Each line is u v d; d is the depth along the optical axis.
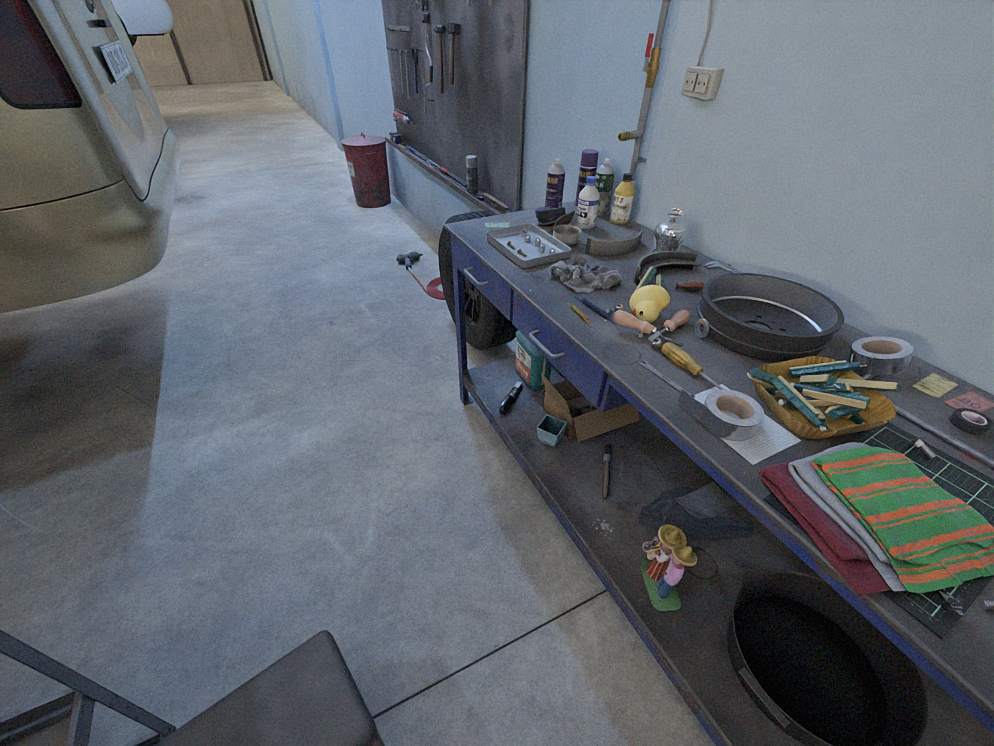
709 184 1.331
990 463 0.744
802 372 0.886
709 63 1.225
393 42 3.226
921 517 0.638
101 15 1.788
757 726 1.030
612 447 1.691
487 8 2.040
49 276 1.332
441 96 2.756
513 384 1.979
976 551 0.614
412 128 3.386
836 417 0.771
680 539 1.179
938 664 0.528
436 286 3.037
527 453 1.669
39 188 1.214
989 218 0.833
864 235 1.018
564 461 1.639
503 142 2.253
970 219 0.856
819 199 1.079
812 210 1.100
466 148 2.652
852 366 0.856
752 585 1.209
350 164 4.058
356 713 0.887
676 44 1.297
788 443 0.793
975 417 0.826
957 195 0.863
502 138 2.250
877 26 0.896
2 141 1.130
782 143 1.117
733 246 1.319
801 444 0.791
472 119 2.479
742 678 1.015
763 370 0.901
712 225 1.362
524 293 1.219
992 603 0.565
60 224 1.275
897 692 1.045
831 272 1.102
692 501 1.488
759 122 1.152
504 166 2.313
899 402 0.875
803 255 1.149
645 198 1.569
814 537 0.641
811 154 1.067
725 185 1.286
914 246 0.943
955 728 1.026
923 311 0.961
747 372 0.949
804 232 1.131
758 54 1.108
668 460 1.641
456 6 2.282
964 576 0.593
